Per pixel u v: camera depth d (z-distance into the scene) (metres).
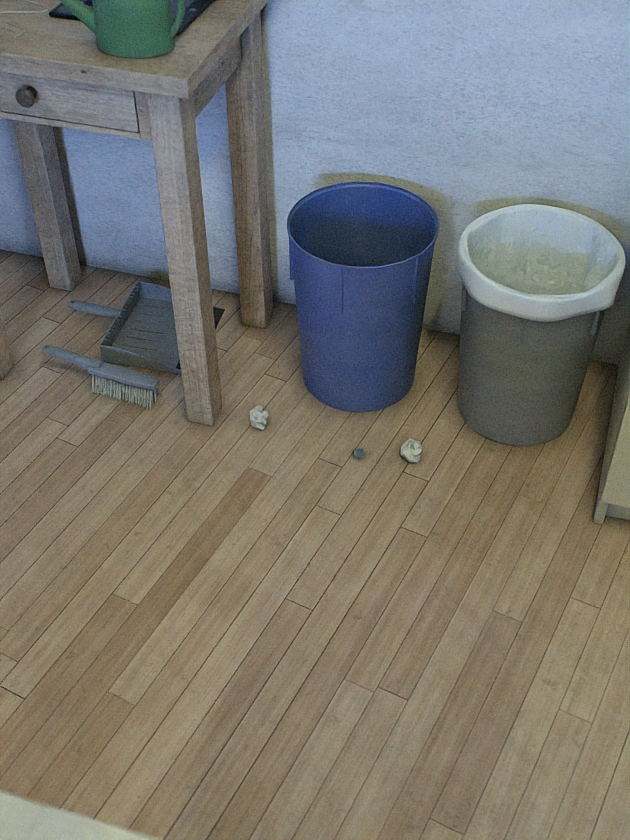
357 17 2.026
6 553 2.016
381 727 1.750
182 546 2.026
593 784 1.677
